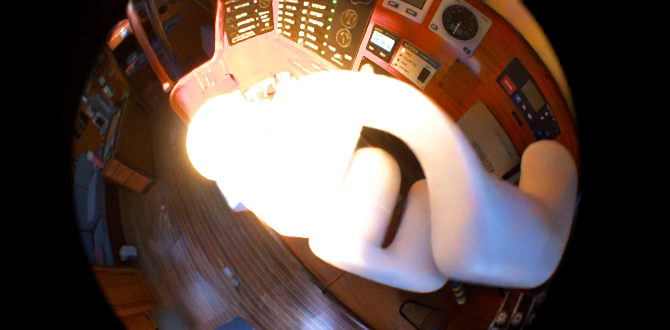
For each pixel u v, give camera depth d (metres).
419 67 0.278
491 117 0.189
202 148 0.101
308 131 0.105
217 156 0.102
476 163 0.062
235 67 0.580
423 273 0.122
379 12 0.253
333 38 0.396
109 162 0.472
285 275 1.061
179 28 0.968
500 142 0.183
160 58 1.409
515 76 0.109
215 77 0.540
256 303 0.922
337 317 0.946
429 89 0.296
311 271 0.407
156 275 0.758
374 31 0.293
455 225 0.071
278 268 1.077
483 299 0.279
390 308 0.367
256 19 0.443
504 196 0.053
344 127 0.113
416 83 0.308
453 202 0.075
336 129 0.110
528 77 0.083
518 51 0.077
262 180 0.105
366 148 0.218
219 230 1.121
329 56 0.455
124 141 0.674
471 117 0.228
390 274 0.130
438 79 0.264
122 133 0.651
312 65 0.767
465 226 0.062
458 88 0.238
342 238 0.156
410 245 0.150
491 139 0.208
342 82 0.105
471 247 0.056
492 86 0.170
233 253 1.068
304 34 0.460
